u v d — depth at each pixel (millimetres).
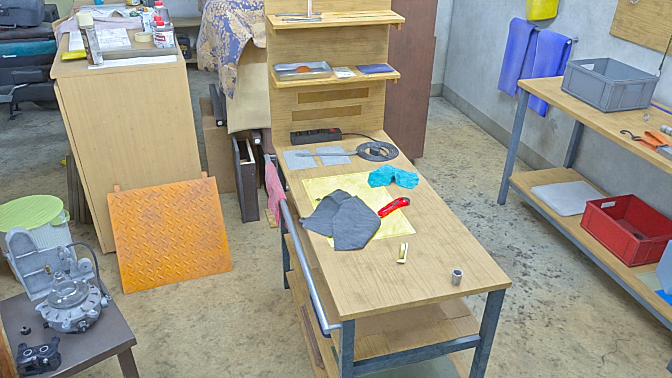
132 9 3381
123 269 2584
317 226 1655
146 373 2162
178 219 2698
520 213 3276
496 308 1500
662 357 2281
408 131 3581
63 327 1696
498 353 2286
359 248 1570
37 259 1914
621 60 2871
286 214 1815
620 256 2520
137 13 3184
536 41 3459
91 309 1769
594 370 2213
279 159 2074
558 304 2562
